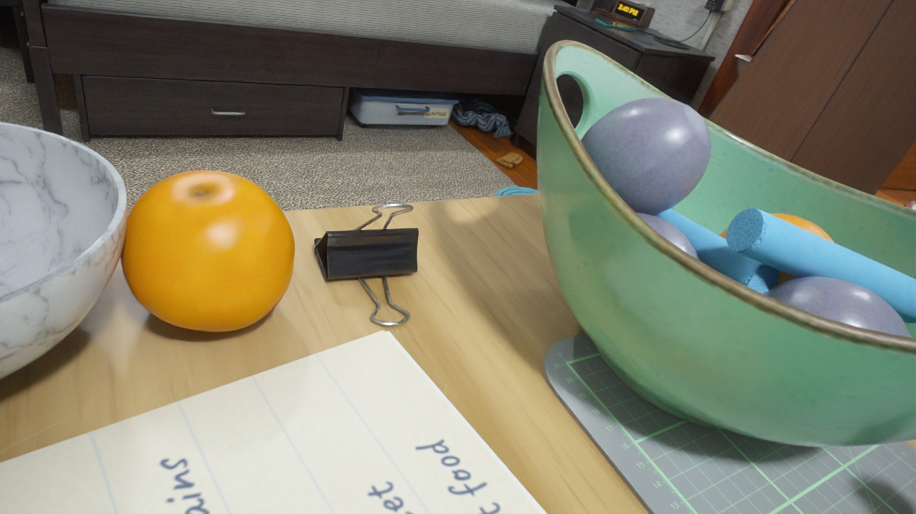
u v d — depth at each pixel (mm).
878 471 267
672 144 252
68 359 216
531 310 312
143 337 234
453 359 266
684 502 225
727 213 340
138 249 207
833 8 1104
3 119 1718
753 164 326
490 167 2277
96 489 173
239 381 220
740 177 332
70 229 233
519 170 2333
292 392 221
